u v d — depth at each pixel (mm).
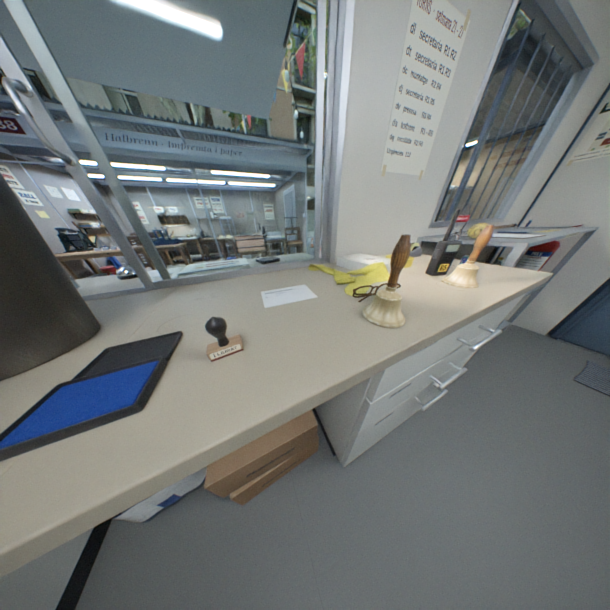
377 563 510
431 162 691
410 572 495
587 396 945
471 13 489
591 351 1248
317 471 705
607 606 441
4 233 181
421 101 549
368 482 669
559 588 465
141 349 239
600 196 1088
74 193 3260
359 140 524
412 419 873
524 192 1187
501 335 1457
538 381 1042
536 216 1333
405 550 528
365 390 352
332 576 494
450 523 571
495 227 1157
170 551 543
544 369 1121
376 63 447
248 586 485
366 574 495
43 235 2551
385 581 484
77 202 3278
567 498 611
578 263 1214
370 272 510
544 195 1277
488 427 826
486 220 1132
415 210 789
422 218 839
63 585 457
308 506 618
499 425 832
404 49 459
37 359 216
